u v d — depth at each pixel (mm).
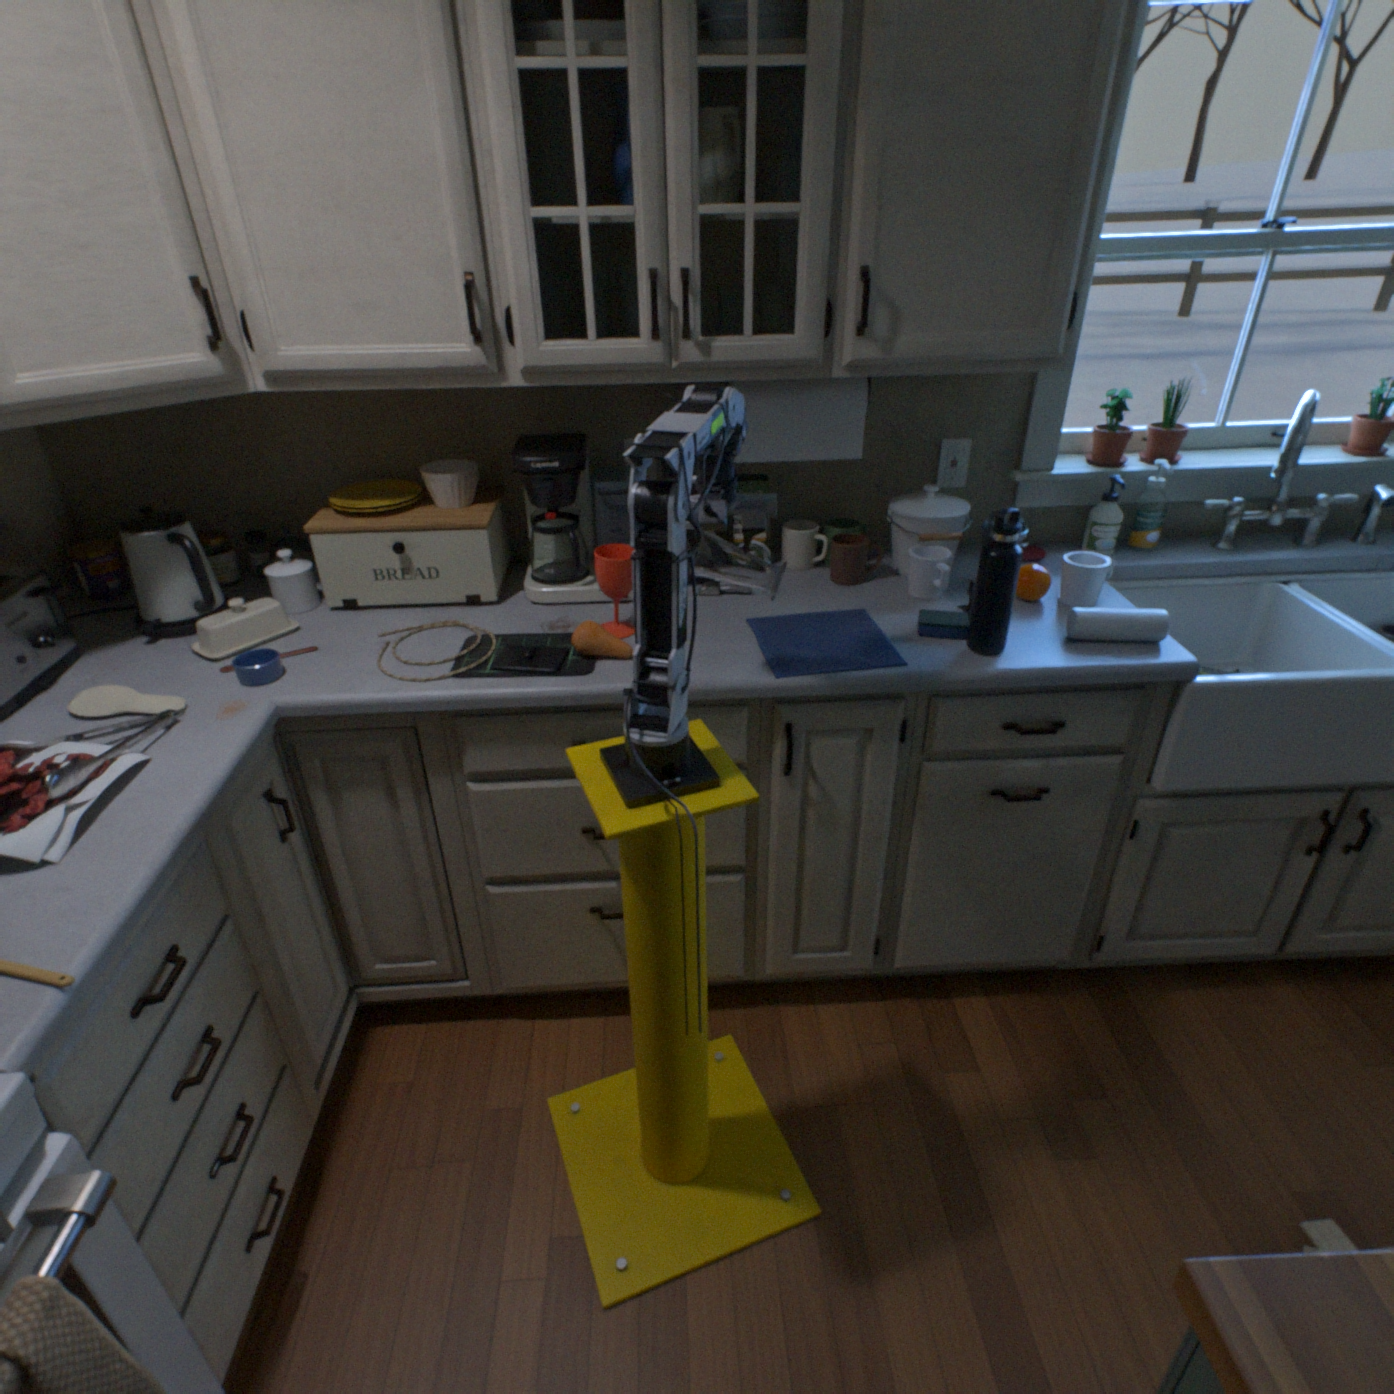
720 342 1599
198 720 1509
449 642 1753
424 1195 1721
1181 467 2069
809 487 2075
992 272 1570
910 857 1863
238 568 2017
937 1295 1556
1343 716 1698
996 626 1628
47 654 1617
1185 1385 790
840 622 1799
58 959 1048
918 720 1696
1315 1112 1850
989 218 1526
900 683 1617
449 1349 1498
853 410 1835
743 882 1873
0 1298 864
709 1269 1597
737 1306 1545
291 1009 1678
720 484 1346
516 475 2024
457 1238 1651
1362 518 2194
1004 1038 2009
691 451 1128
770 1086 1911
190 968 1294
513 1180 1743
